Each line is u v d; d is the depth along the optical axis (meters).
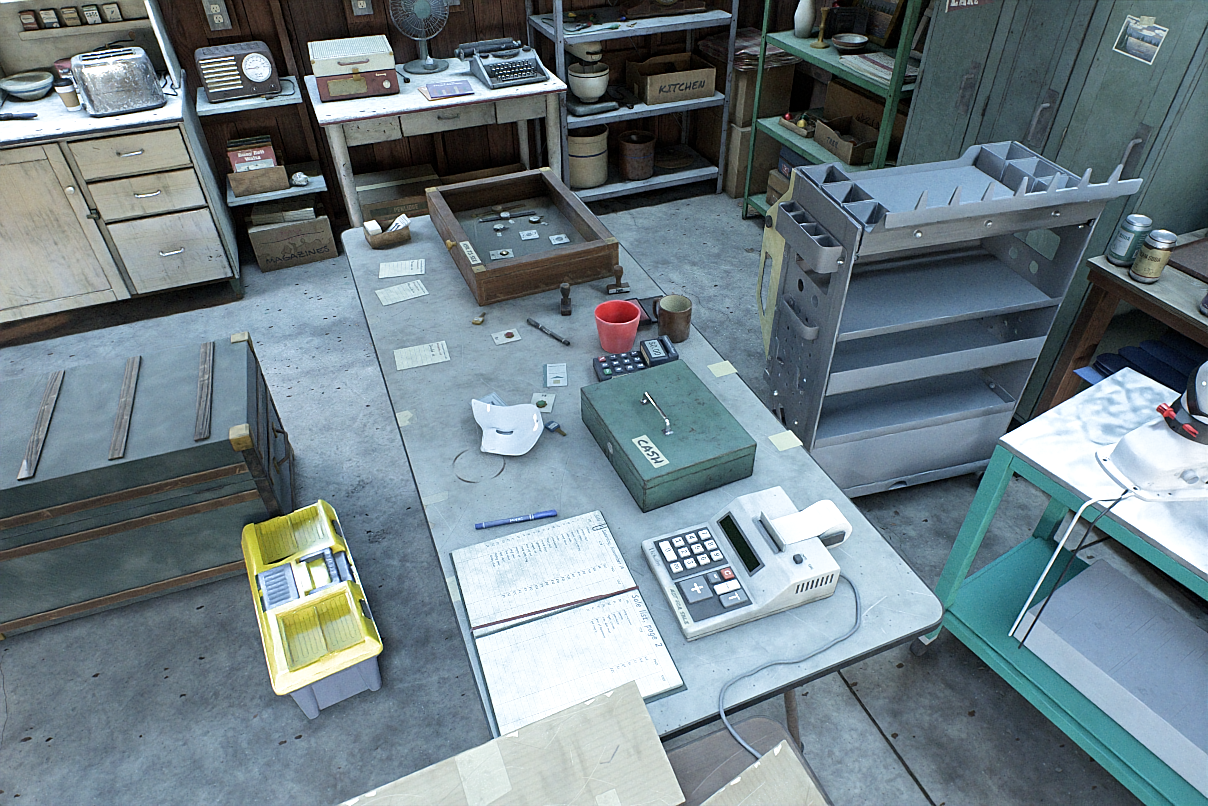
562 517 1.433
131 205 3.034
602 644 1.210
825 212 1.829
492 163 4.216
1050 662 1.747
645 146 3.958
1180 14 1.839
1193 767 1.528
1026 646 1.792
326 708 1.936
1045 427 1.575
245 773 1.813
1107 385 1.678
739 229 3.913
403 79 3.406
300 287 3.533
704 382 1.742
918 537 2.336
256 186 3.449
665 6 3.658
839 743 1.847
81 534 1.972
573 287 2.071
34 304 3.116
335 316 3.339
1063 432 1.562
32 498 1.871
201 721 1.914
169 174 3.019
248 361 2.244
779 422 1.631
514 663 1.186
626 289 2.037
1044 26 2.170
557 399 1.702
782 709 1.916
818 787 1.047
